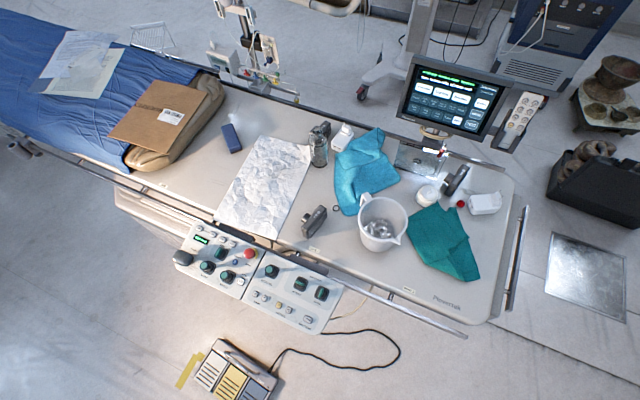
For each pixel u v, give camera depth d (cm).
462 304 81.3
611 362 143.2
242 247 90.0
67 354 152.7
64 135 105.2
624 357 144.0
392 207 84.0
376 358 147.2
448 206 95.0
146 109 106.9
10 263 176.4
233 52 121.0
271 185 100.7
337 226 93.1
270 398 141.0
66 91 112.7
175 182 102.7
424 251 87.0
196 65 139.4
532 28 178.0
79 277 171.1
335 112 223.2
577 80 230.2
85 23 286.7
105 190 197.9
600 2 156.8
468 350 147.5
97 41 126.6
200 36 271.3
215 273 87.7
